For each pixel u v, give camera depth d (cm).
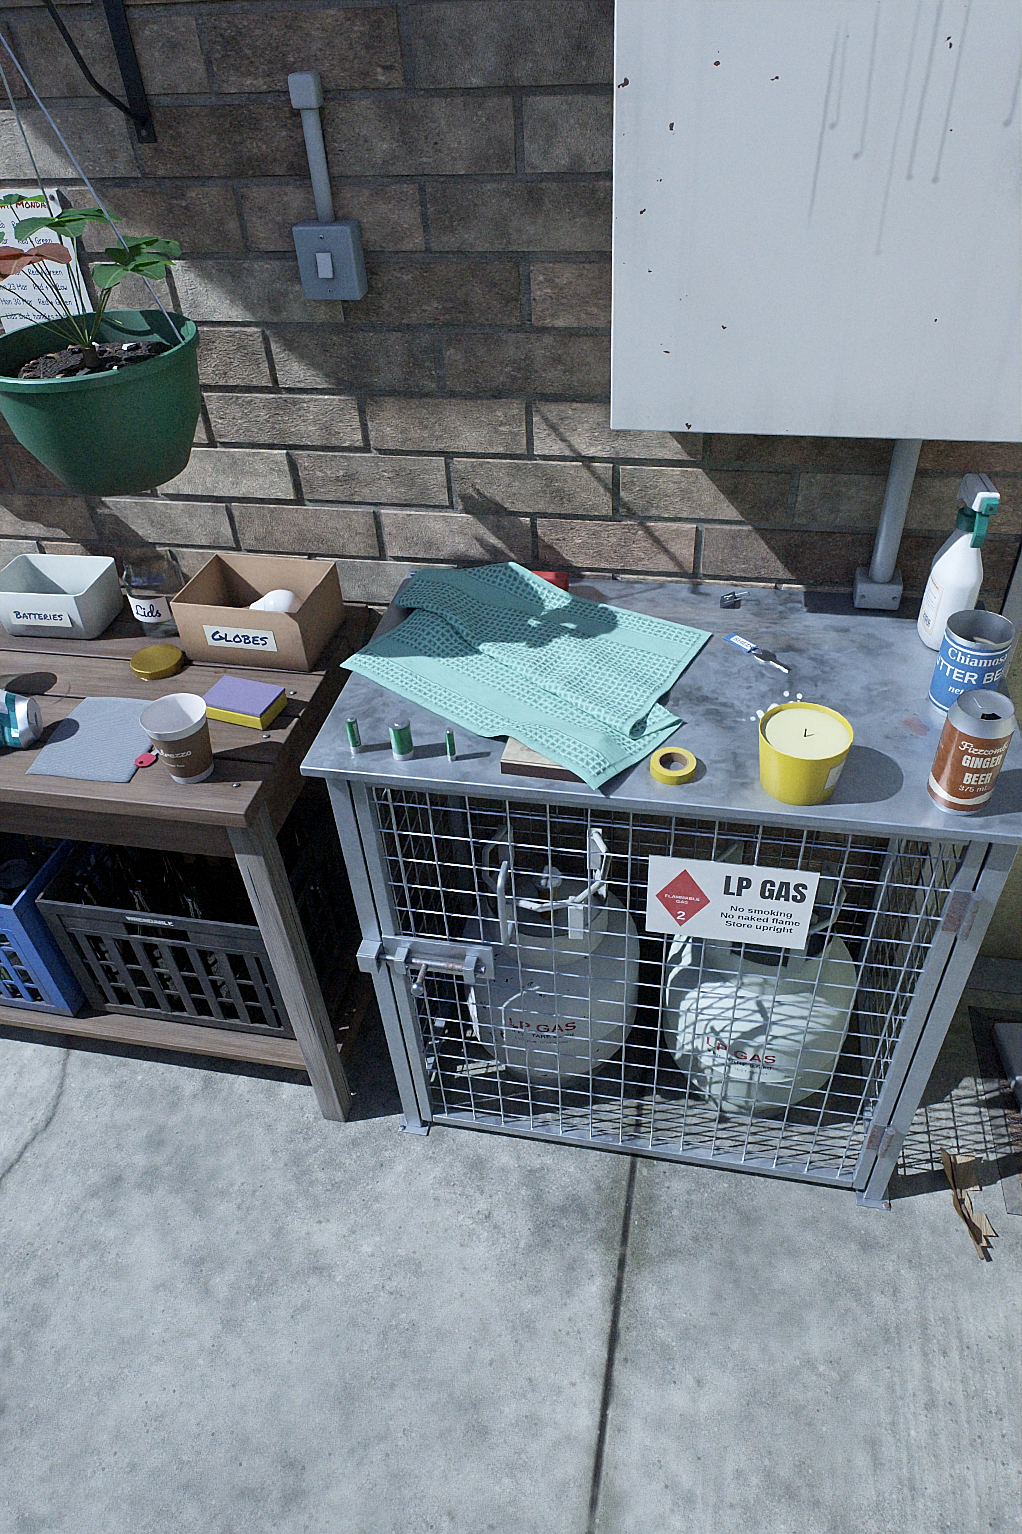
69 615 152.7
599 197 116.9
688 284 106.2
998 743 100.6
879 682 126.6
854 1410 139.7
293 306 132.3
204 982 166.8
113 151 124.1
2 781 130.8
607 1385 143.5
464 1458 137.5
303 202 123.6
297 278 129.8
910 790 111.2
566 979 160.4
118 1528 133.3
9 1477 138.3
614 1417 140.4
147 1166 172.3
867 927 182.4
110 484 116.5
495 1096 165.3
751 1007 154.7
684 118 96.7
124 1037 175.7
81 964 170.1
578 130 113.0
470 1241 159.9
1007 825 106.4
